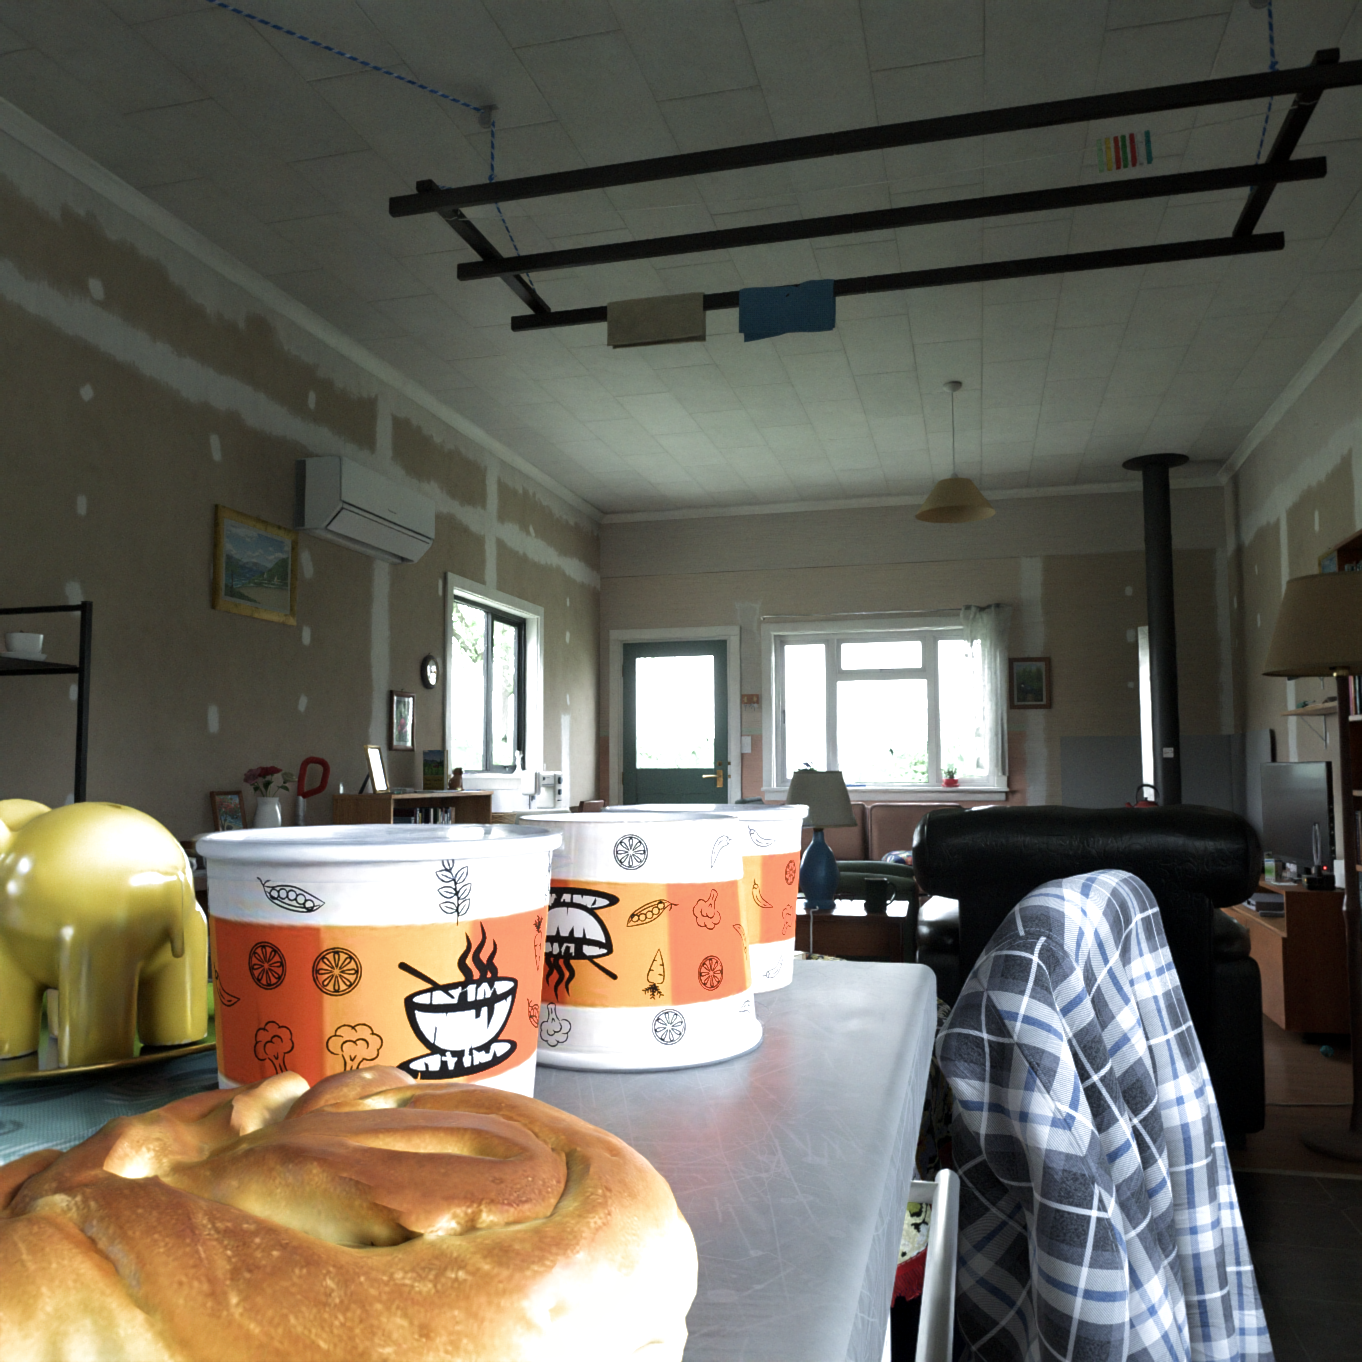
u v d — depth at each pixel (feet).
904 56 9.656
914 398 18.579
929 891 10.476
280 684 14.405
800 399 18.616
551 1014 1.454
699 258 13.484
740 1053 1.499
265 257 13.383
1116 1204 2.754
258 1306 0.537
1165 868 9.829
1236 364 17.023
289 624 14.541
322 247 13.140
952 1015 3.139
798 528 25.756
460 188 8.944
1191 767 23.203
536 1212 0.613
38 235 10.751
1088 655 23.967
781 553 25.814
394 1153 0.634
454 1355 0.537
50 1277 0.549
